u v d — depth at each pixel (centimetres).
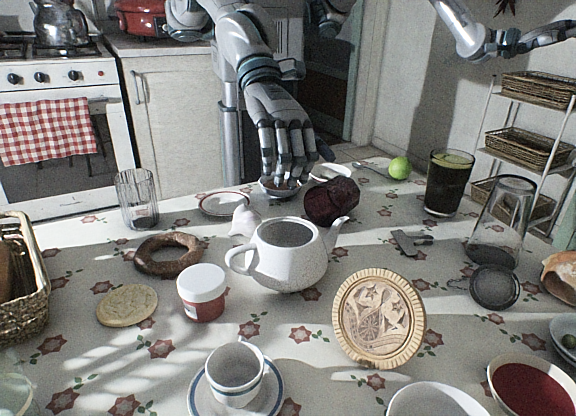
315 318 54.9
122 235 70.8
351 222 77.7
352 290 50.1
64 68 154.0
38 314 48.2
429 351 50.6
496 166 233.5
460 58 240.7
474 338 52.8
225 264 64.6
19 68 147.0
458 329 54.1
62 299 56.2
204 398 42.7
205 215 77.9
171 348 49.5
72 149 162.3
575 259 59.5
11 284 55.3
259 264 56.2
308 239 65.6
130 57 164.7
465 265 66.9
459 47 93.5
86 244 68.0
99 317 52.3
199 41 190.3
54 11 150.3
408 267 65.8
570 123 194.8
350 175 89.8
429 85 266.2
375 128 325.2
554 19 190.6
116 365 47.0
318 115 361.5
